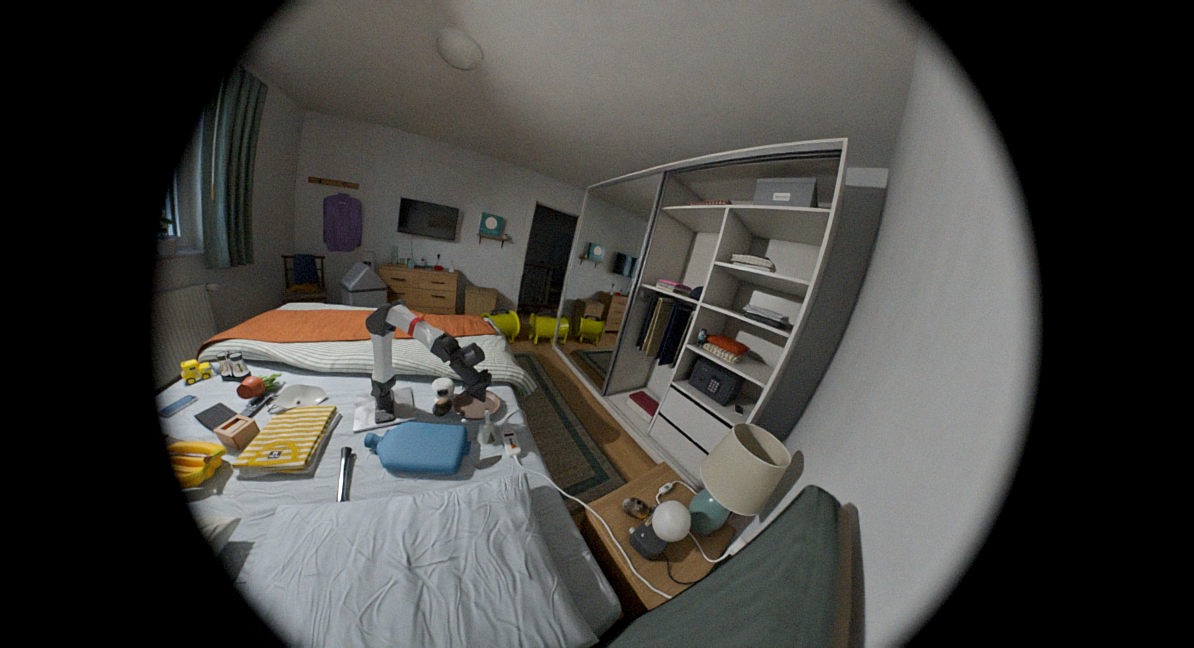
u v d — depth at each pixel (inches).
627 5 19.98
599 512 22.57
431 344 22.67
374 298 65.07
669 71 31.85
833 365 32.36
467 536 12.43
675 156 64.87
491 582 10.11
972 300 3.42
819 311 43.85
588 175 102.11
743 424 22.10
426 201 86.17
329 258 68.34
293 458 12.20
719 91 32.82
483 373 27.37
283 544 5.92
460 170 89.25
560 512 20.68
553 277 382.10
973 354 2.93
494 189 102.16
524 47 30.77
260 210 36.49
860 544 3.95
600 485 45.42
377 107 49.05
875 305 18.11
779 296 51.83
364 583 6.63
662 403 59.28
